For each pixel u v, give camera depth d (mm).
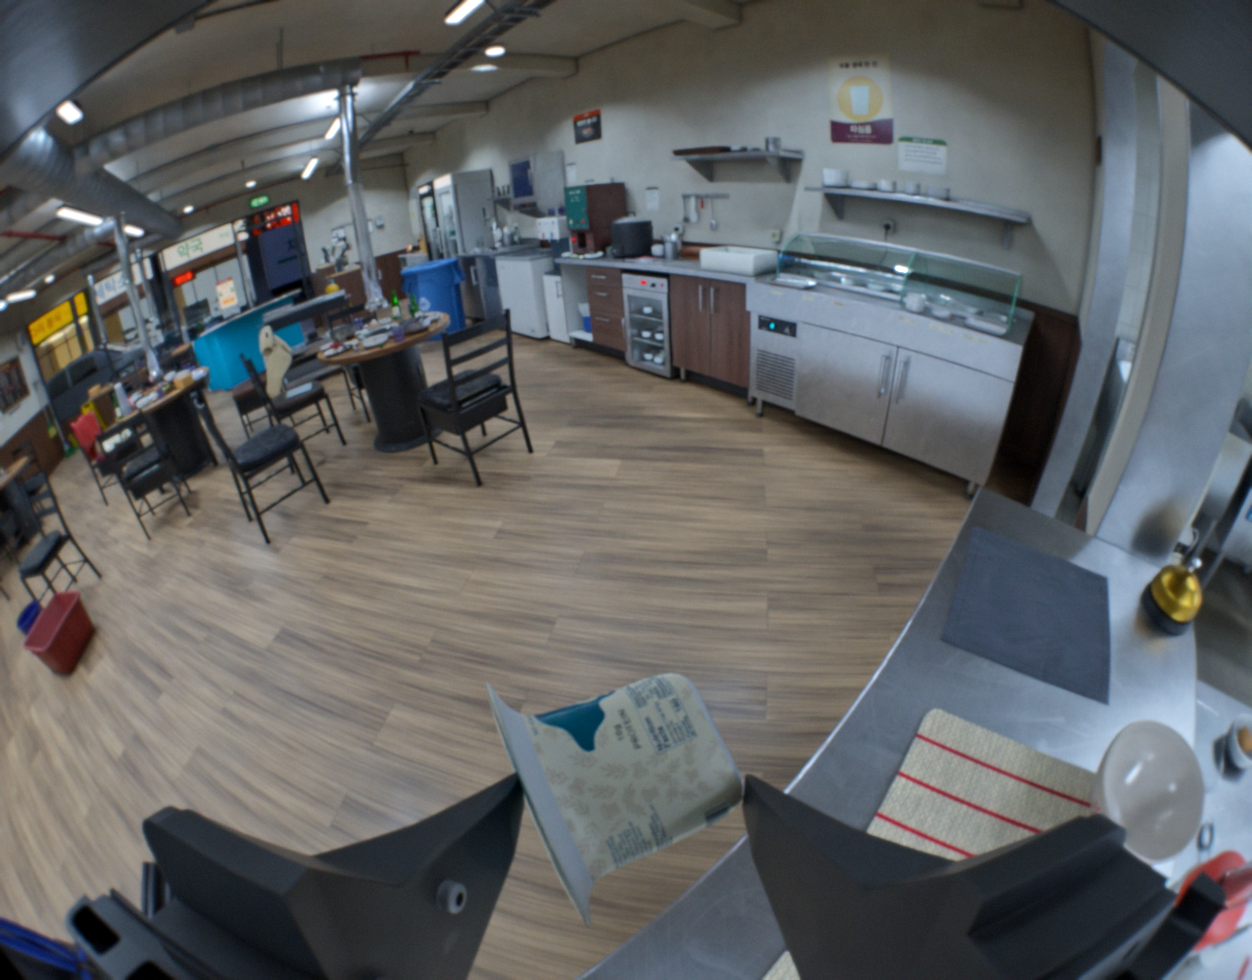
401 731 1289
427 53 2575
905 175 2207
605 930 799
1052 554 459
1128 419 464
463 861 63
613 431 2937
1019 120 1560
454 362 2173
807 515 2143
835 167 2492
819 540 1992
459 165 5621
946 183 2055
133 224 2285
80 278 3433
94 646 1298
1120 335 1647
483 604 1786
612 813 89
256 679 1385
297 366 4133
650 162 3483
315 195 6118
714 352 3136
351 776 1122
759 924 211
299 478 2580
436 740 1273
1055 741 270
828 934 50
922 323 1937
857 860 55
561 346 4466
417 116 4138
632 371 3775
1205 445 310
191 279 5041
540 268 4334
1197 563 293
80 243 1921
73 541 1534
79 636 1233
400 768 1174
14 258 1326
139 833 658
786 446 2673
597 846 83
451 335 2095
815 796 289
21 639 1097
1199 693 328
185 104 1201
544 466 2639
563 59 3348
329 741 1218
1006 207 1867
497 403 2601
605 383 3597
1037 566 447
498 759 1231
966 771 274
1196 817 114
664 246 3321
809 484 2348
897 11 1654
